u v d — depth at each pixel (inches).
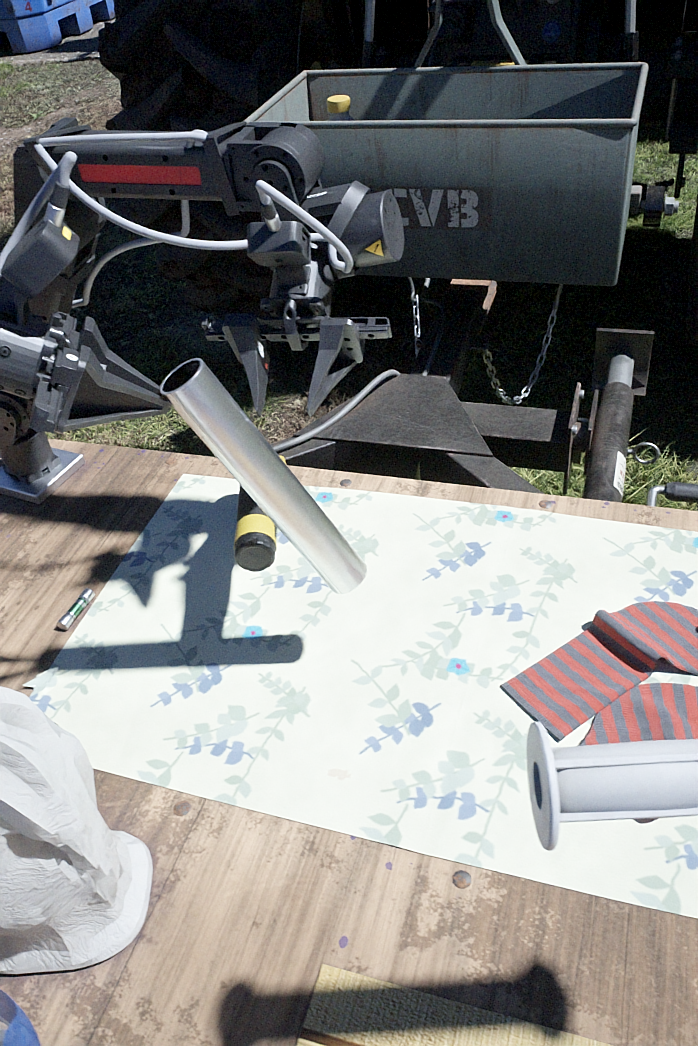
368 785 29.47
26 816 20.76
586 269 54.54
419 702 31.85
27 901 23.15
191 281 90.69
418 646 33.89
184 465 44.56
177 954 25.82
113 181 31.87
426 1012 23.90
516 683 31.91
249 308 90.61
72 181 32.25
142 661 34.68
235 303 92.57
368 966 25.04
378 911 26.22
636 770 15.37
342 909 26.37
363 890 26.76
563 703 30.99
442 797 28.85
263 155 29.58
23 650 35.81
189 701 32.93
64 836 22.40
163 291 113.28
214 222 78.43
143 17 71.05
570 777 15.39
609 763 15.41
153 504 42.35
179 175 31.06
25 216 23.88
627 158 49.67
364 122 52.52
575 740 30.03
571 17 70.29
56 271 22.74
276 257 28.64
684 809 15.38
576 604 34.76
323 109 64.27
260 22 70.20
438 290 106.13
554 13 70.30
